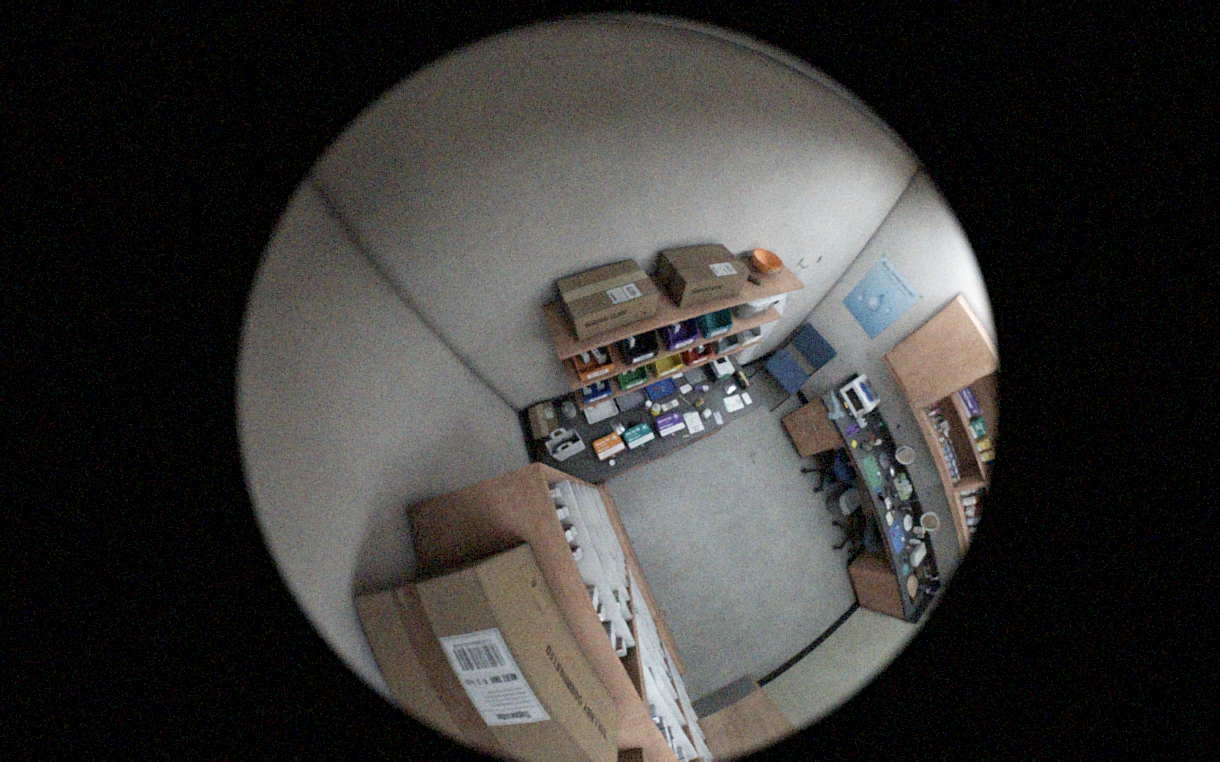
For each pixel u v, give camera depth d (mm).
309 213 200
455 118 269
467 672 144
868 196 765
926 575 939
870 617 1208
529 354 1112
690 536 2055
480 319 809
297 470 172
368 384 379
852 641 1108
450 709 115
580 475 1456
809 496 2141
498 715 122
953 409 873
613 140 444
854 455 1539
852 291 1526
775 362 2306
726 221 804
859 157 534
